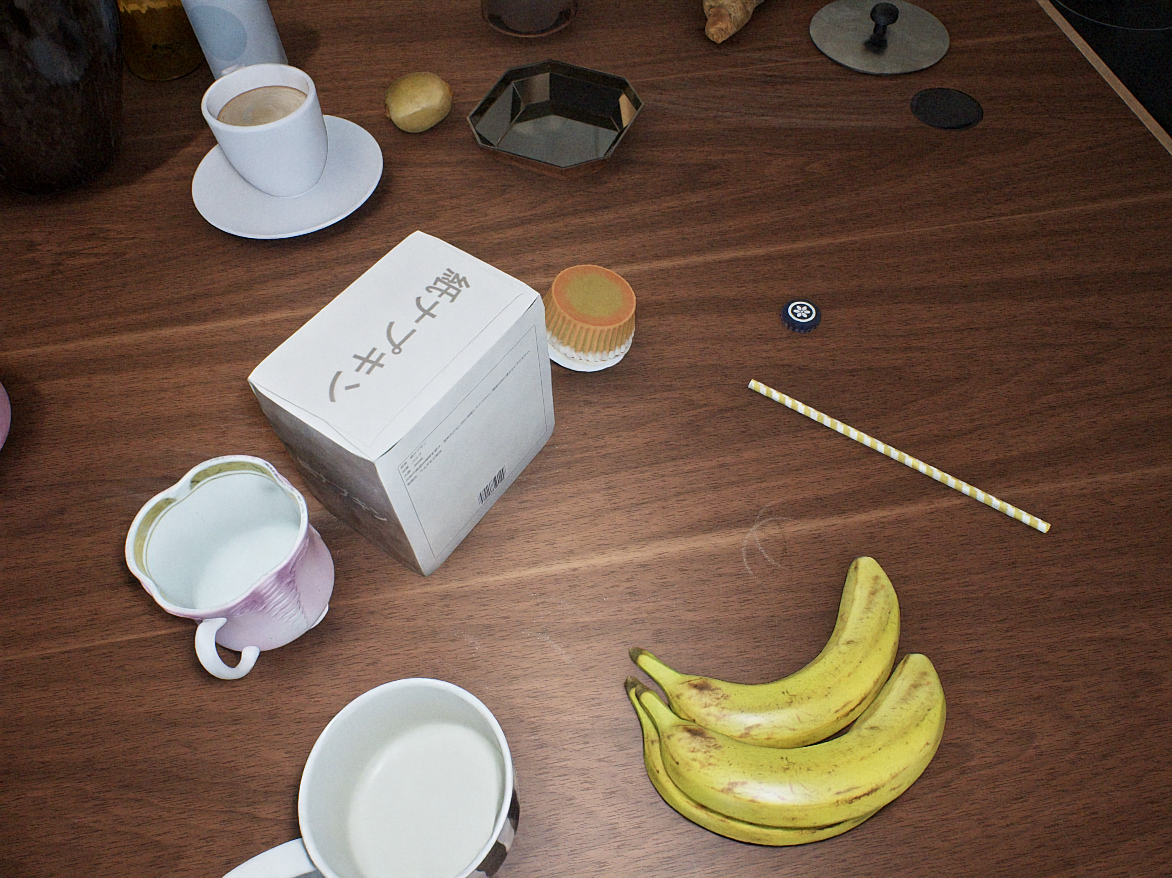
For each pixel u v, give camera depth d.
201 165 0.658
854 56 0.748
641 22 0.791
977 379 0.548
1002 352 0.561
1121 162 0.667
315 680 0.443
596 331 0.511
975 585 0.468
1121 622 0.454
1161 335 0.567
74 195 0.665
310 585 0.428
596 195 0.655
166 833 0.403
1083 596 0.463
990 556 0.477
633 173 0.669
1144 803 0.403
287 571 0.393
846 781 0.353
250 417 0.540
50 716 0.435
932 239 0.622
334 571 0.479
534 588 0.471
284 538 0.474
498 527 0.493
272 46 0.712
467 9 0.808
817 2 0.805
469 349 0.402
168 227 0.642
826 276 0.602
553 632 0.456
